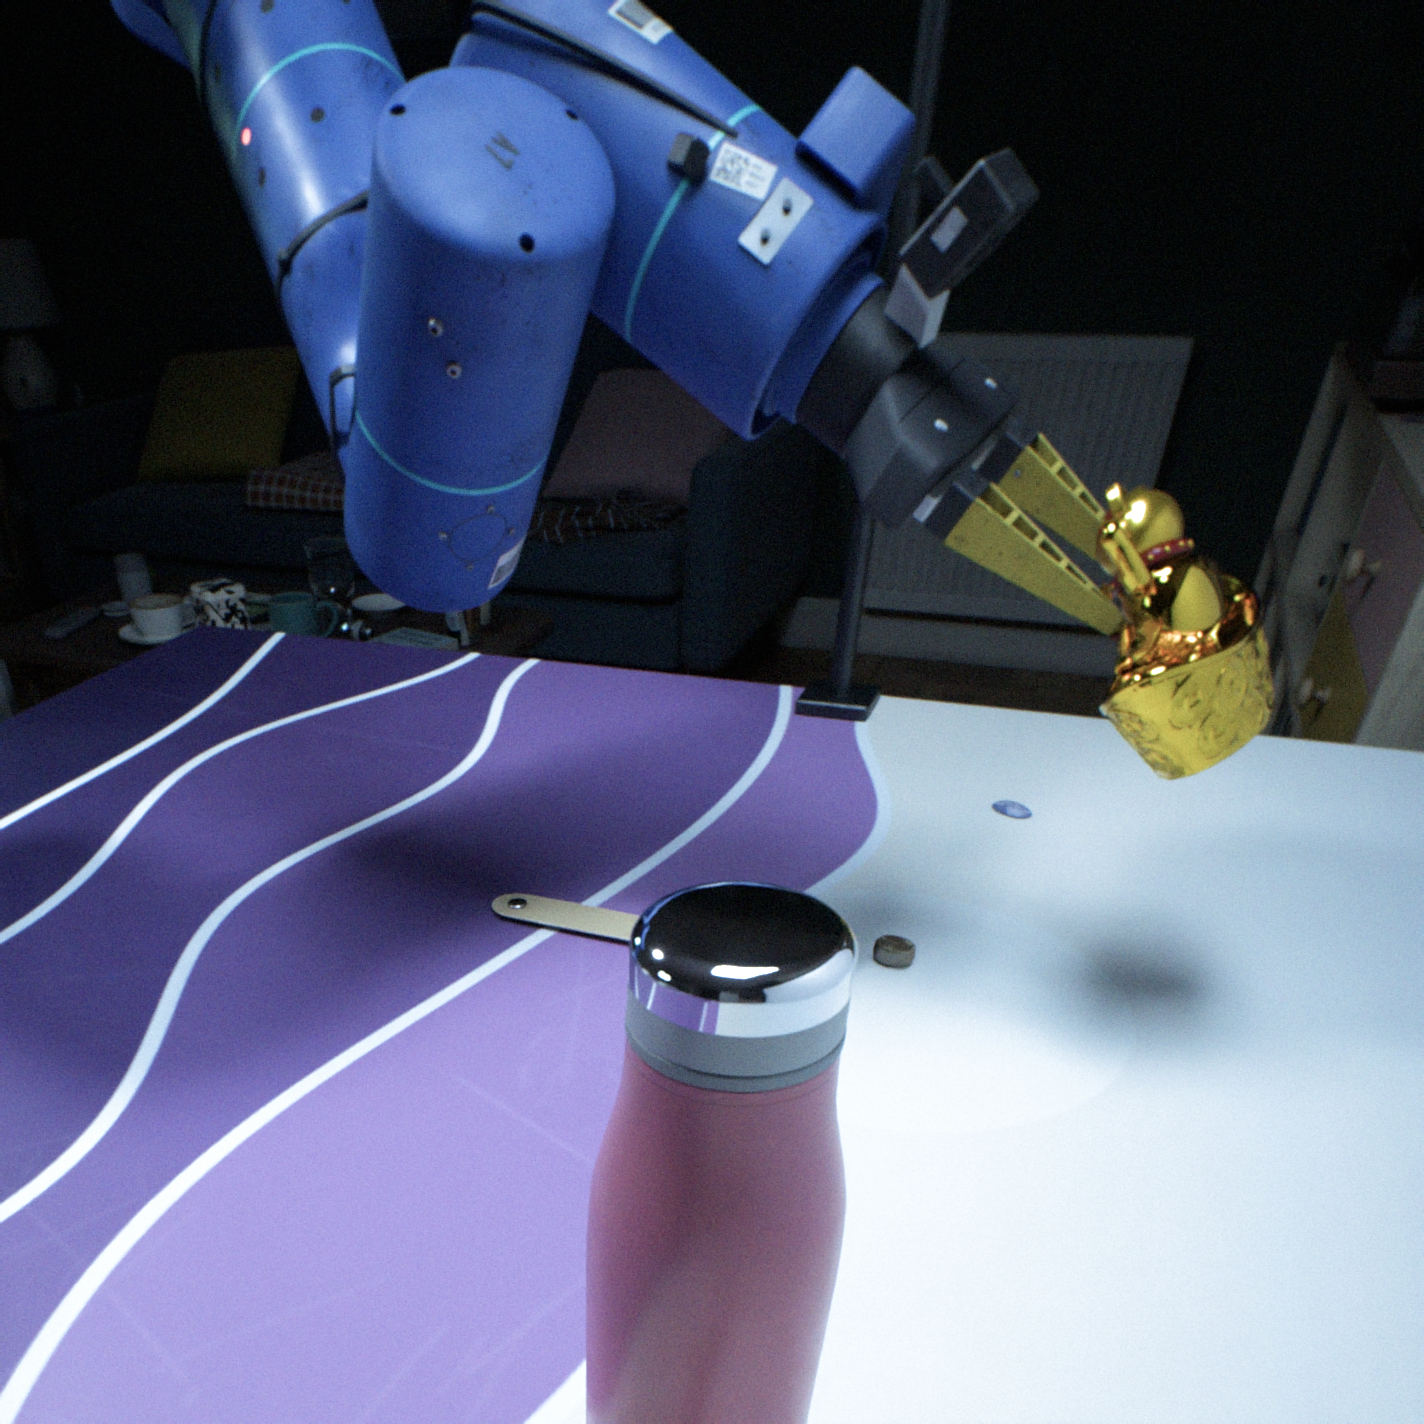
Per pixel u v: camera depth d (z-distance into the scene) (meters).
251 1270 0.516
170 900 0.780
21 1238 0.535
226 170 3.298
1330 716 1.368
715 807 0.871
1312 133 2.484
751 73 2.760
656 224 0.516
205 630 1.235
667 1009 0.273
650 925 0.280
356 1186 0.557
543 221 0.477
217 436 3.214
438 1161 0.570
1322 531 1.899
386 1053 0.640
